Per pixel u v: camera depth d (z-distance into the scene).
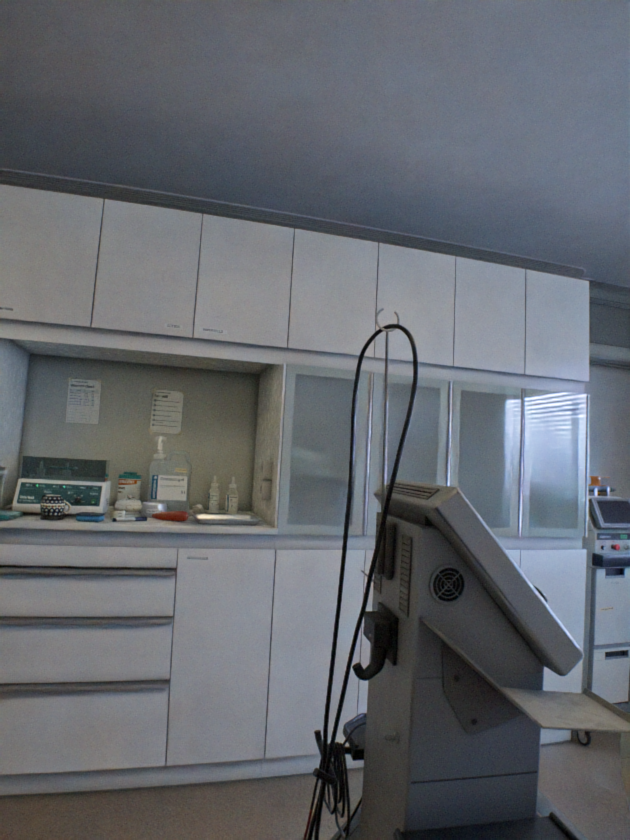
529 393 2.370
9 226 1.846
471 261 2.337
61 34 1.527
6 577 1.772
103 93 1.800
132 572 1.855
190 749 1.891
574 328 2.464
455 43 1.504
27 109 1.895
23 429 2.378
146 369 2.540
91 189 2.444
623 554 2.452
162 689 1.881
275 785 1.963
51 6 1.421
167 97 1.814
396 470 0.733
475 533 0.644
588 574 2.508
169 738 1.875
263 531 1.996
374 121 1.898
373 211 2.602
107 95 1.810
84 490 2.032
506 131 1.902
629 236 2.672
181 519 2.031
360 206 2.558
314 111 1.860
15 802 1.737
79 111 1.904
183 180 2.389
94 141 2.097
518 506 2.336
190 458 2.568
